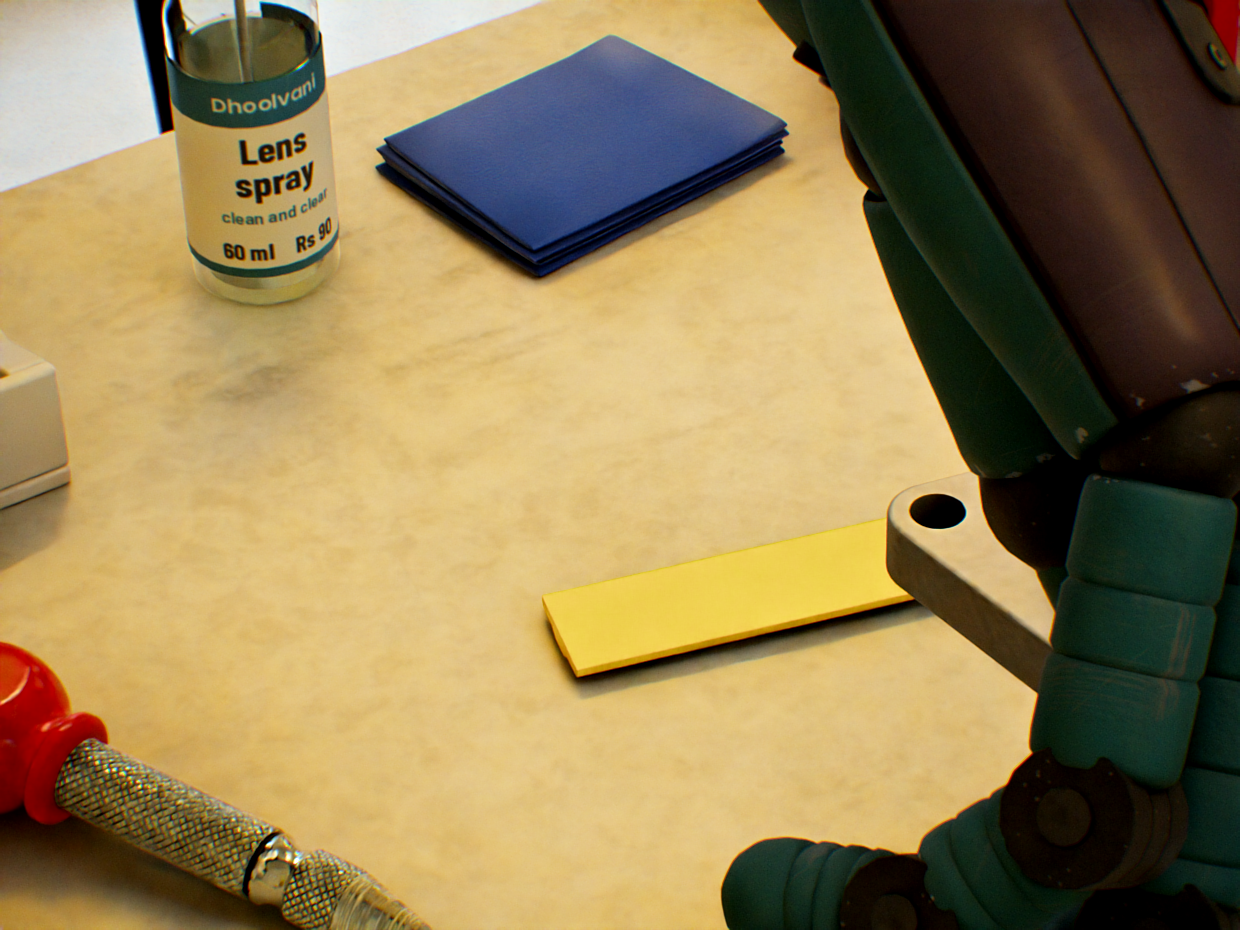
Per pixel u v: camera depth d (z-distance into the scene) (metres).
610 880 0.636
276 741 0.668
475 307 0.778
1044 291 0.331
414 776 0.659
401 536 0.715
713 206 0.806
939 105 0.335
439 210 0.806
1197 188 0.345
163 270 0.792
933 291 0.392
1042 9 0.339
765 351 0.762
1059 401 0.332
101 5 2.646
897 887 0.339
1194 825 0.344
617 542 0.712
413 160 0.810
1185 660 0.330
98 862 0.643
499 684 0.679
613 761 0.661
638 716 0.671
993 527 0.409
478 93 0.847
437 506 0.723
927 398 0.747
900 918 0.338
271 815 0.652
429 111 0.841
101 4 2.647
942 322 0.393
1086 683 0.330
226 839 0.625
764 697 0.674
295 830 0.649
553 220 0.789
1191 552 0.328
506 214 0.791
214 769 0.662
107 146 2.492
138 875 0.641
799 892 0.345
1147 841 0.331
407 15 2.623
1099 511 0.331
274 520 0.720
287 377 0.759
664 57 0.858
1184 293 0.330
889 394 0.749
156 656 0.688
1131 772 0.329
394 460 0.735
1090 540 0.331
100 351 0.768
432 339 0.769
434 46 0.865
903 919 0.338
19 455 0.720
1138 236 0.331
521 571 0.706
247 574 0.707
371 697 0.677
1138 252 0.330
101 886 0.639
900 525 0.552
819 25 0.345
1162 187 0.336
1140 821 0.328
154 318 0.777
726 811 0.650
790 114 0.836
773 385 0.752
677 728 0.668
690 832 0.646
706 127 0.817
